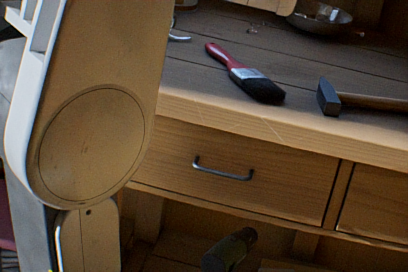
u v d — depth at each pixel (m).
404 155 1.020
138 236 1.763
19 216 0.764
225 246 1.420
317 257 1.853
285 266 1.693
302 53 1.327
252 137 1.039
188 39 1.258
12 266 1.445
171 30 1.225
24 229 0.764
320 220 1.127
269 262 1.696
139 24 0.635
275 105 1.073
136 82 0.661
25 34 0.642
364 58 1.376
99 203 0.733
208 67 1.163
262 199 1.126
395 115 1.132
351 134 1.029
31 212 0.727
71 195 0.653
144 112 0.684
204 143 1.103
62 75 0.592
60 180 0.636
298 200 1.118
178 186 1.137
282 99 1.100
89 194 0.671
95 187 0.674
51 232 0.712
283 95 1.093
